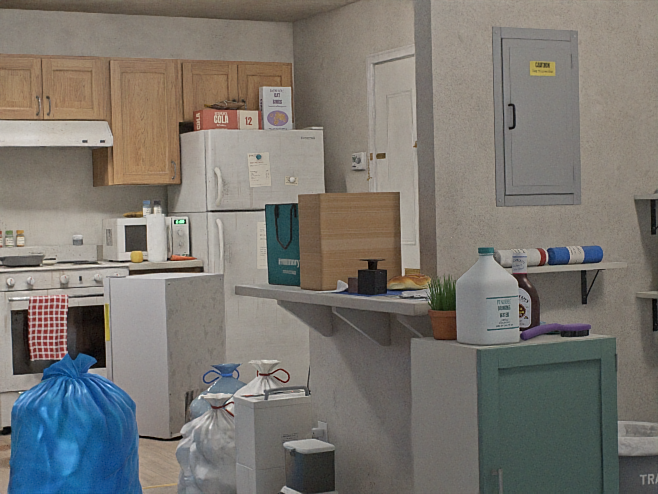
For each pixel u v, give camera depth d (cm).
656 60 473.6
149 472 591.5
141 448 652.5
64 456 469.3
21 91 731.7
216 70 786.9
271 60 840.9
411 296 383.2
